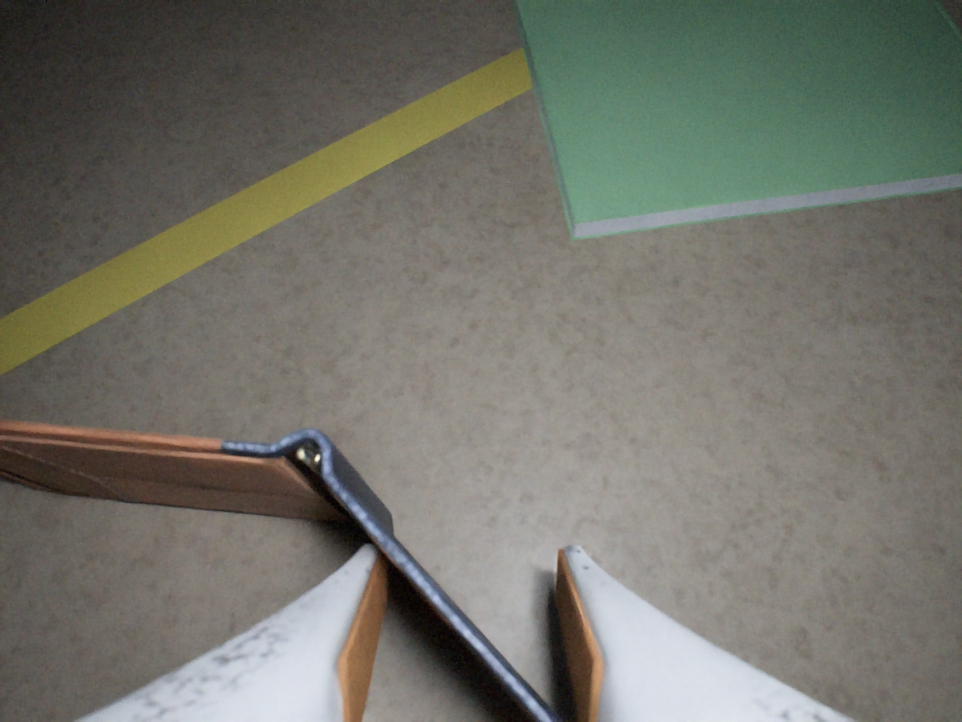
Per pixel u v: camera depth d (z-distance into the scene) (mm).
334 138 232
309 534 169
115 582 165
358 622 90
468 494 172
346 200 219
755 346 189
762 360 187
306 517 165
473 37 254
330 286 204
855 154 208
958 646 151
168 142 235
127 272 209
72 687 154
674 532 166
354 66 249
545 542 166
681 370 186
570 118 219
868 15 238
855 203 211
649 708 70
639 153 211
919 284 197
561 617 111
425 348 193
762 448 175
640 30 238
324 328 197
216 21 265
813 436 176
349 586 99
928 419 177
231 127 237
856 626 154
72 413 187
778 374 185
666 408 181
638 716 70
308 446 113
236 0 271
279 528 170
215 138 235
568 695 150
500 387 186
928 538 163
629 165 209
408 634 157
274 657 78
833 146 209
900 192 210
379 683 153
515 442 179
